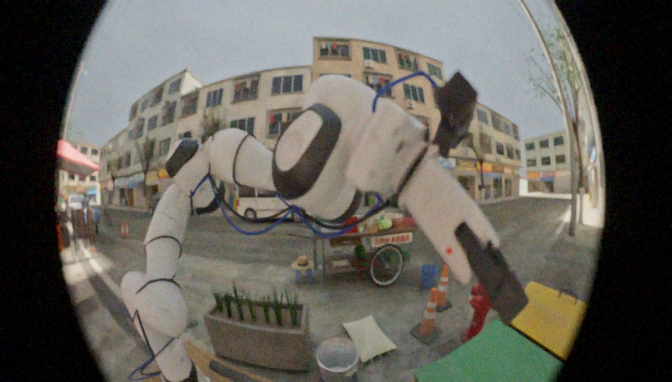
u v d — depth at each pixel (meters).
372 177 0.129
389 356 1.070
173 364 0.163
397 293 2.052
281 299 1.090
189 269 2.314
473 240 0.089
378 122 0.113
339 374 0.782
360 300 2.015
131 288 0.148
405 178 0.170
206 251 3.384
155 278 0.192
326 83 0.210
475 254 0.083
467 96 0.085
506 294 0.069
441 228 0.115
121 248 1.844
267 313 1.080
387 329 1.418
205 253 3.248
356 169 0.127
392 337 1.291
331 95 0.198
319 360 0.933
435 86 0.133
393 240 2.400
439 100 0.107
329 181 0.195
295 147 0.184
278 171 0.189
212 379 0.291
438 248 0.117
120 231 2.828
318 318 1.693
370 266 2.253
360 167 0.124
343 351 1.046
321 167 0.180
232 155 0.293
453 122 0.107
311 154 0.174
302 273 2.861
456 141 0.150
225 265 2.840
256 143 0.333
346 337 1.383
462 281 0.099
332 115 0.181
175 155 0.279
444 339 1.048
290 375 0.926
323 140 0.175
